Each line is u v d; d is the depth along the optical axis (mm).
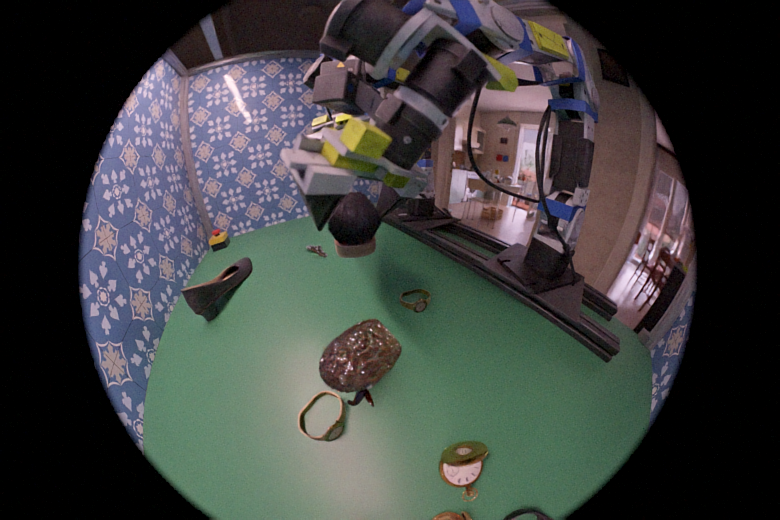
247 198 626
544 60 85
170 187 292
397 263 443
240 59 270
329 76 110
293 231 655
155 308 194
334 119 239
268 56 330
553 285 268
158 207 239
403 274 403
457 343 246
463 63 71
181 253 349
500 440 122
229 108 389
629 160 245
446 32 58
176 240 328
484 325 272
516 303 310
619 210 375
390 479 102
